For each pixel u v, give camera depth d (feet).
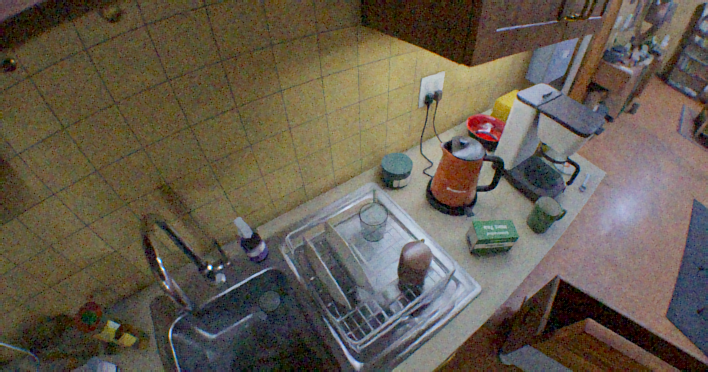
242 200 2.374
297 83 2.015
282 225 2.718
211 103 1.698
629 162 7.811
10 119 0.912
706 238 5.490
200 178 1.978
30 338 1.550
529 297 4.589
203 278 2.292
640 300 4.636
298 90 2.059
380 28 1.859
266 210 2.635
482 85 3.631
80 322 1.533
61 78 1.019
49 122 1.079
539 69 4.087
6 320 1.321
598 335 1.981
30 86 0.920
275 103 2.007
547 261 5.503
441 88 3.094
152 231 1.288
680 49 12.222
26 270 1.327
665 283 4.809
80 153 1.291
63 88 1.051
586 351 2.251
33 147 1.070
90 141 1.301
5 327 1.331
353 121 2.622
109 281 1.899
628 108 10.555
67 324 1.783
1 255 1.147
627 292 4.807
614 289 4.895
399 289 2.276
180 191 1.926
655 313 4.380
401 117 3.016
